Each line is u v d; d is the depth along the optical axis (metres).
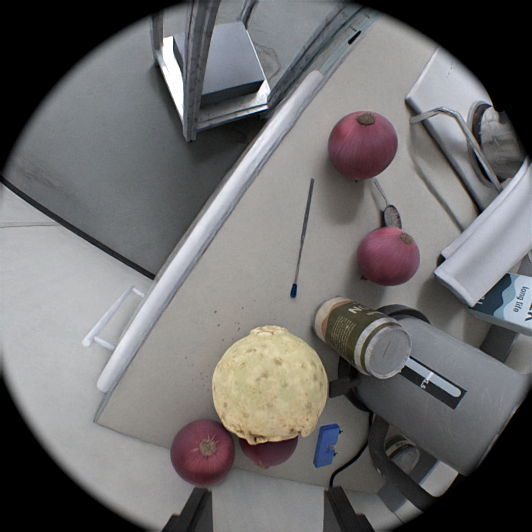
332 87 0.286
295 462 0.378
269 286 0.307
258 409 0.206
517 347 0.432
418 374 0.265
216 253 0.280
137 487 0.229
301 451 0.377
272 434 0.213
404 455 0.413
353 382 0.328
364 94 0.301
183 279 0.273
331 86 0.285
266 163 0.279
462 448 0.200
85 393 0.303
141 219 1.027
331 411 0.379
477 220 0.341
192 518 0.071
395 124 0.323
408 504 0.421
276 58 1.068
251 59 0.814
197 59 0.483
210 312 0.290
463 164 0.363
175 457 0.252
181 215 1.076
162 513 0.216
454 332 0.446
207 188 1.089
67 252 0.688
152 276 1.036
